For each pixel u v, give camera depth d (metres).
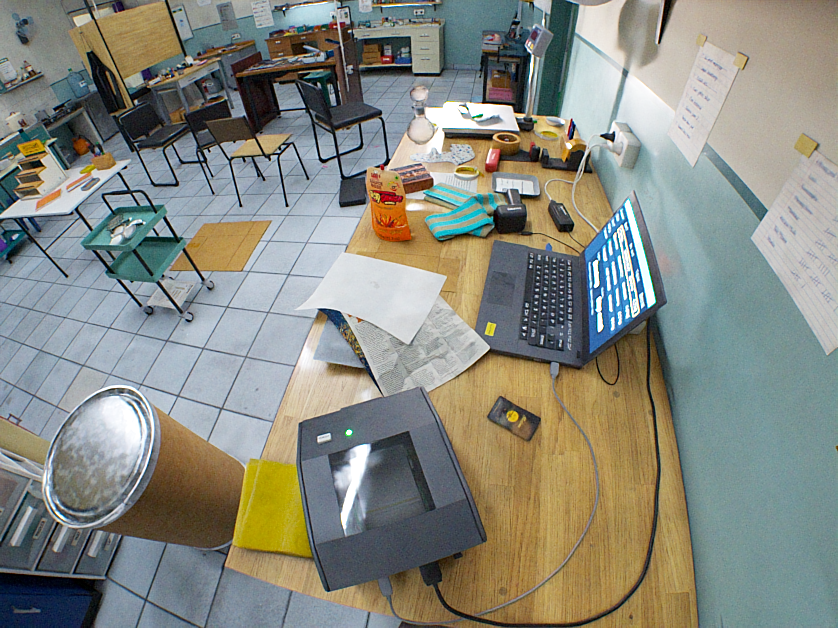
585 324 0.663
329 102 3.826
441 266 0.822
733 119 0.415
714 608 0.326
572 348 0.648
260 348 1.712
